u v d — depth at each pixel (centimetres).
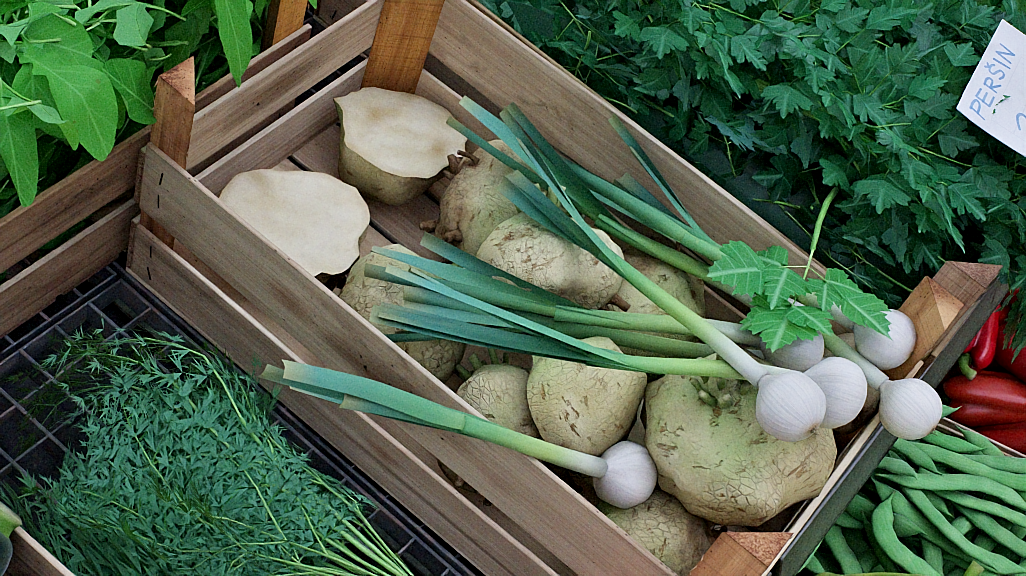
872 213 110.8
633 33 114.2
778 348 101.3
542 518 97.7
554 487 94.9
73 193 101.6
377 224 121.9
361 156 116.3
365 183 117.2
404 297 102.9
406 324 93.4
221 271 104.8
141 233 108.6
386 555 109.5
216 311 108.2
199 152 109.2
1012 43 111.0
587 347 94.4
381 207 122.8
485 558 104.6
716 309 120.2
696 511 99.4
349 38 117.8
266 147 118.4
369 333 97.7
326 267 109.9
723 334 95.5
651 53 114.8
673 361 95.1
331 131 126.3
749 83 114.2
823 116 110.3
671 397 98.9
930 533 146.8
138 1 103.3
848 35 113.9
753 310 102.1
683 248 121.4
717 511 97.8
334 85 121.6
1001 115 107.4
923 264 115.3
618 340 104.7
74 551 91.9
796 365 101.3
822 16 113.9
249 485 95.7
